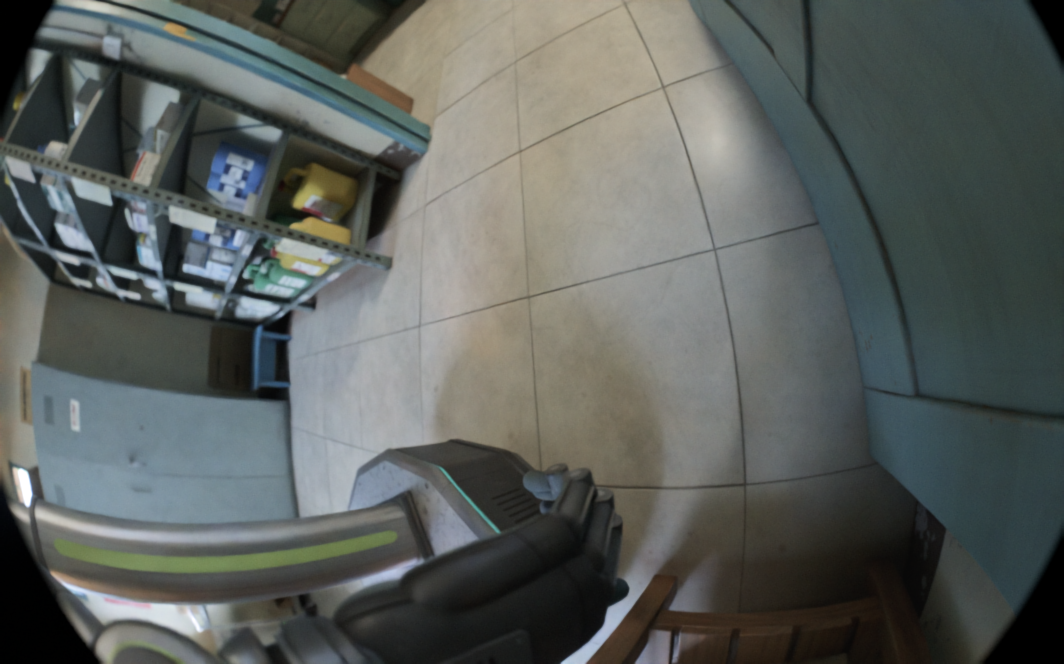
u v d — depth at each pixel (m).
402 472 0.544
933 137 0.107
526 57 0.959
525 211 0.829
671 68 0.658
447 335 0.914
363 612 0.080
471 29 1.234
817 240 0.455
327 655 0.056
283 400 1.796
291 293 1.391
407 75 1.507
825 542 0.346
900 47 0.096
